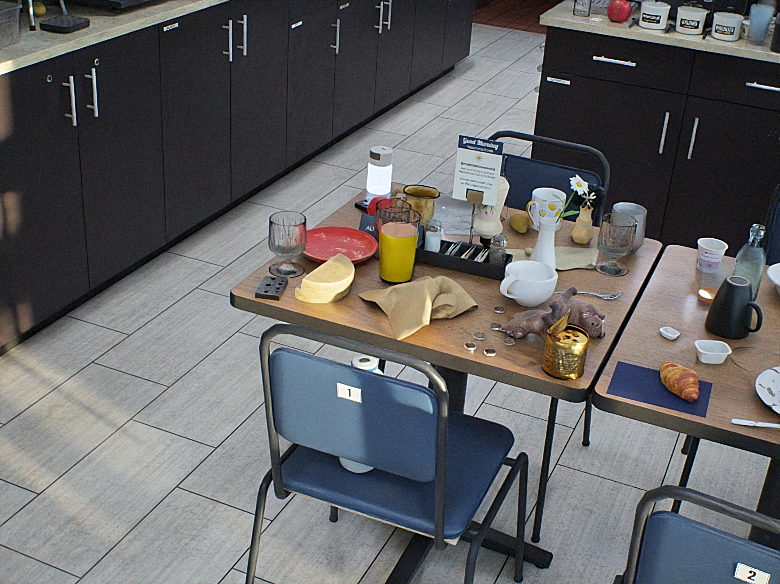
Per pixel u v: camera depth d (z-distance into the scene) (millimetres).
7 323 3133
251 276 2222
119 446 2903
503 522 2716
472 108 5884
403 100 5921
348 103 5024
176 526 2624
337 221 2506
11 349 3318
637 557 1574
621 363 1992
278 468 2036
